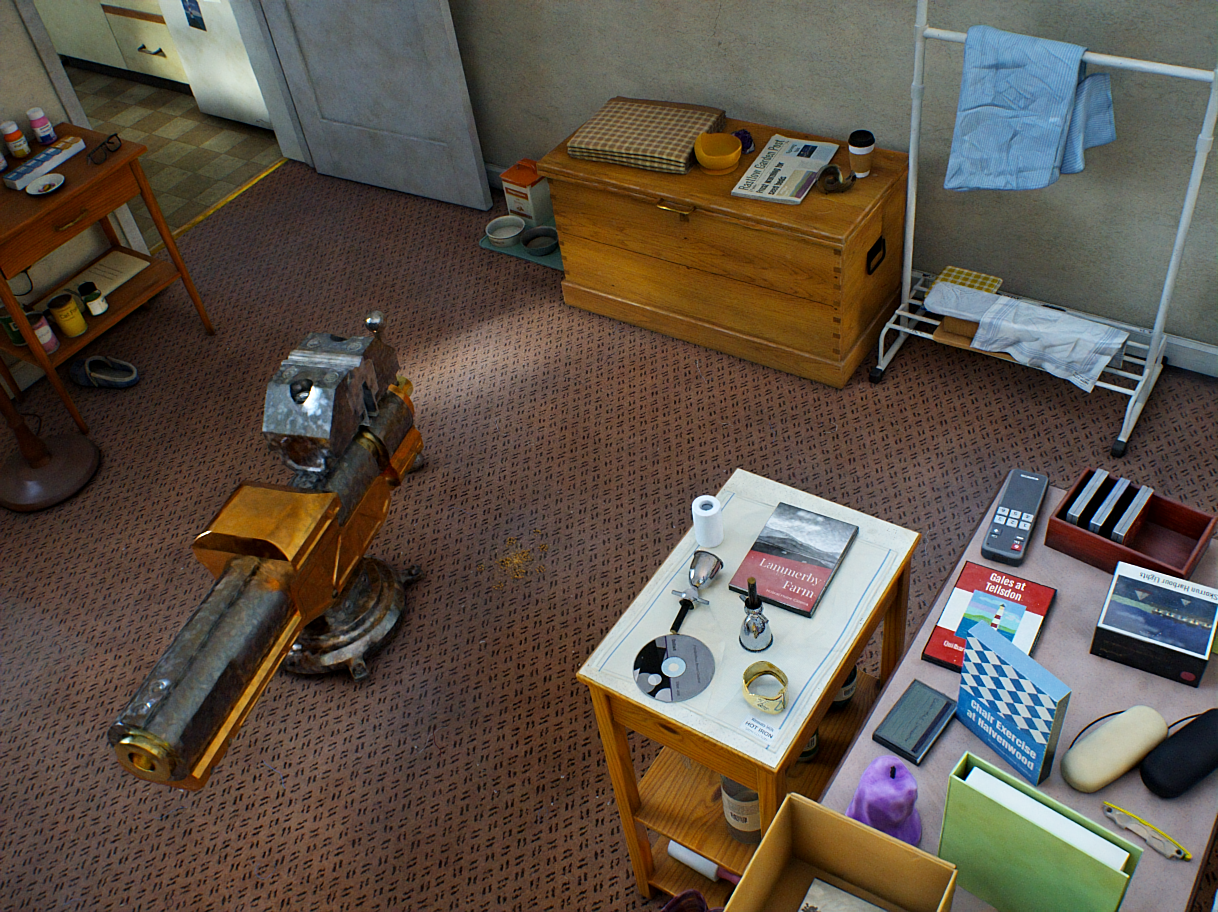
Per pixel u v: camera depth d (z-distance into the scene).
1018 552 1.730
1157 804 1.449
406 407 2.863
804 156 3.055
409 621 2.746
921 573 2.665
